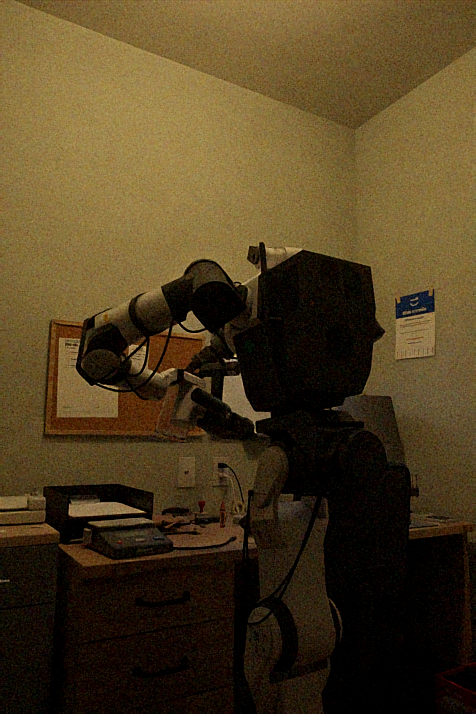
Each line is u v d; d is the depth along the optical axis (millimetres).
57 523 1603
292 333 1133
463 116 2219
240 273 2349
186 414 1304
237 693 2104
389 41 2172
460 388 2126
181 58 2285
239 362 1261
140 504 1730
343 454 1038
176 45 2209
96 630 1288
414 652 2058
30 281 1904
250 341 1218
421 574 2117
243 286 1220
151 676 1299
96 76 2118
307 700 1155
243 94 2469
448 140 2275
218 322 1153
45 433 1854
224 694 1431
